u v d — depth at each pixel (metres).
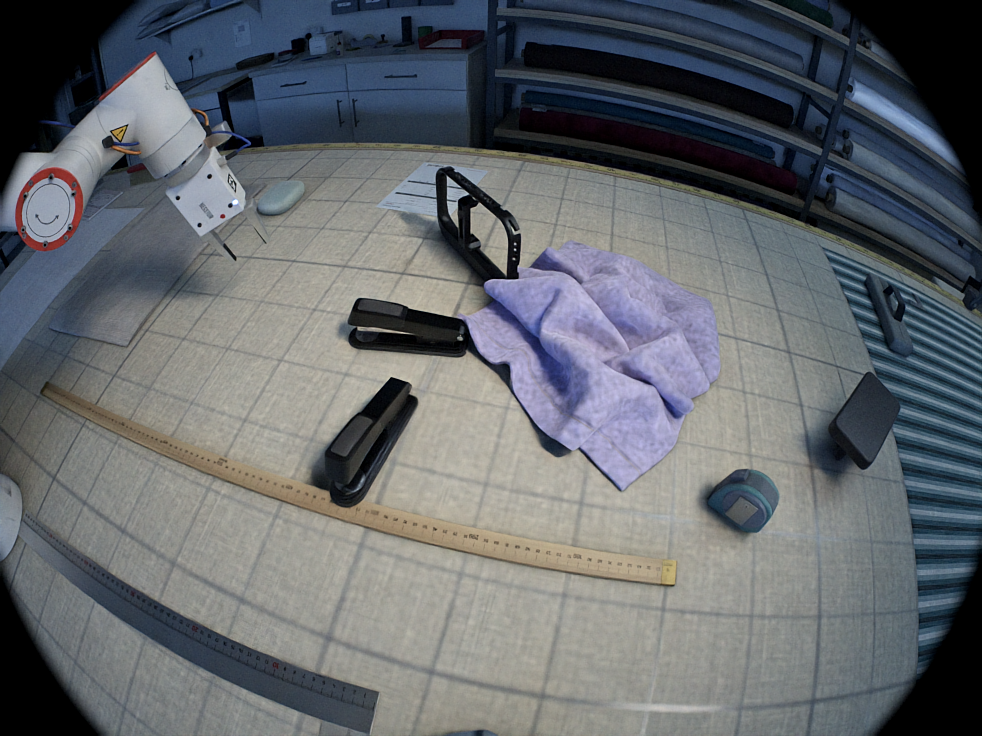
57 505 0.421
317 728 0.318
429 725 0.330
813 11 1.117
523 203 0.838
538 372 0.572
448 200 0.840
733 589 0.405
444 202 0.726
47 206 0.232
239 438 0.511
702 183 2.223
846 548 0.418
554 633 0.388
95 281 0.724
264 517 0.451
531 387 0.558
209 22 2.048
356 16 2.054
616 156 2.065
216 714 0.308
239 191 0.487
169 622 0.360
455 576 0.424
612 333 0.564
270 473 0.477
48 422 0.505
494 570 0.428
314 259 0.727
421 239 0.758
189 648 0.346
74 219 0.261
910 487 0.458
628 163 2.279
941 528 0.408
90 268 0.770
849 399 0.473
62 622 0.322
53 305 0.695
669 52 1.892
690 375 0.538
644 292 0.599
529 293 0.578
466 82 1.921
